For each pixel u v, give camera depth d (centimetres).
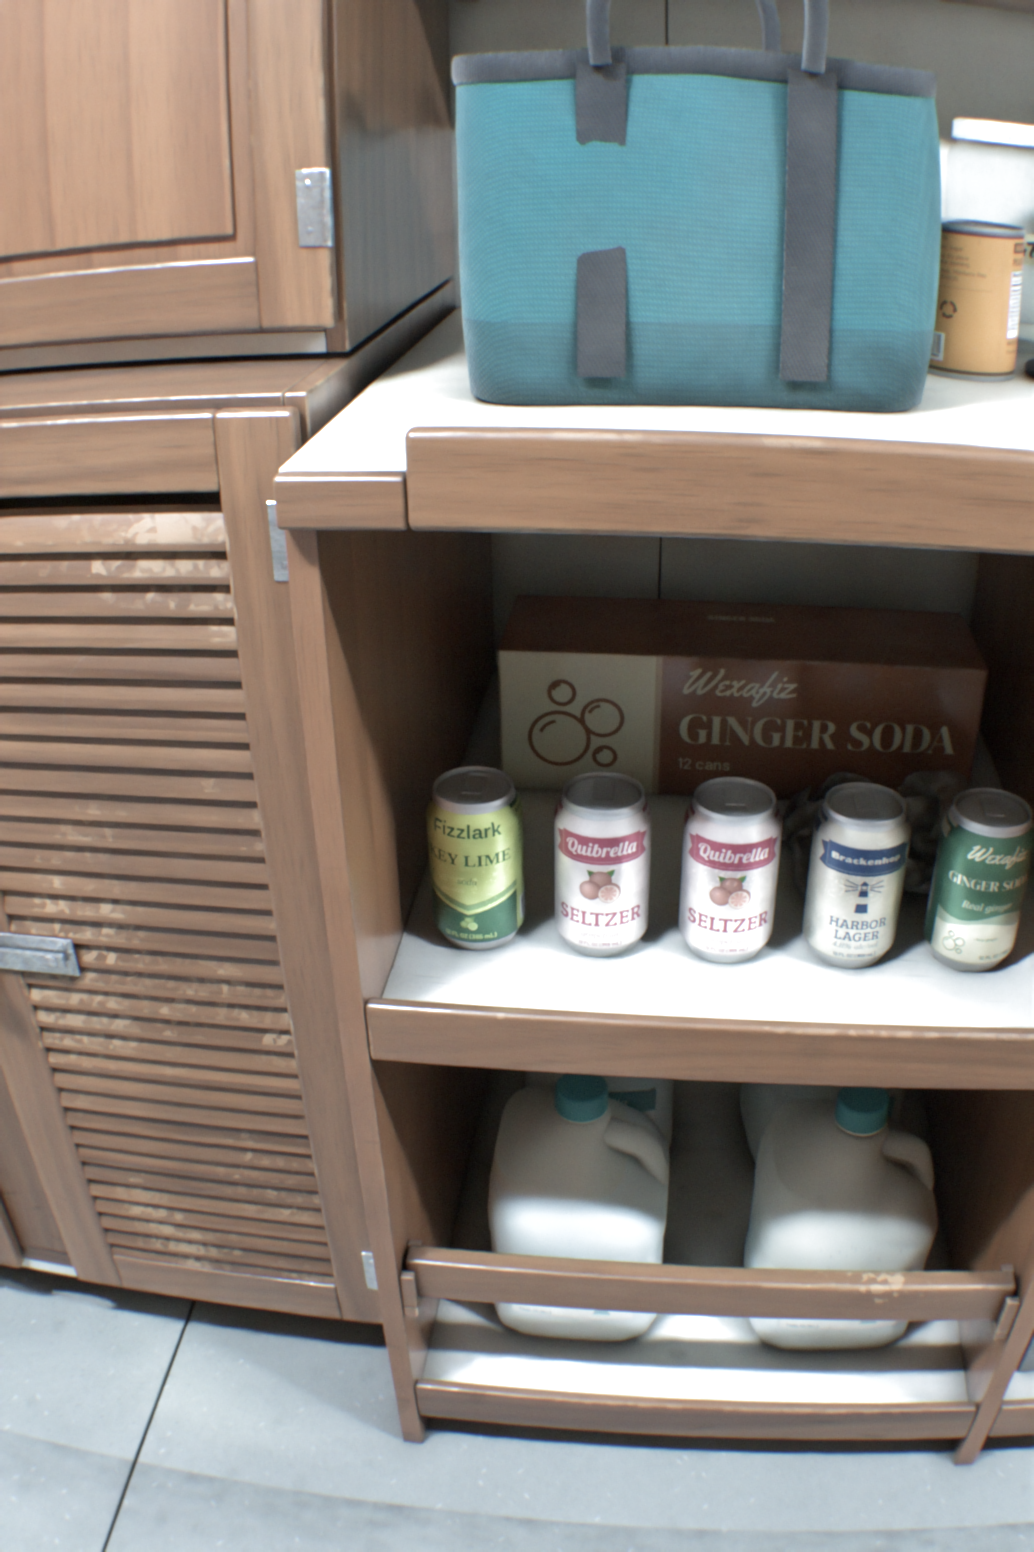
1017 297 85.1
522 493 64.1
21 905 93.1
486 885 89.7
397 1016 83.4
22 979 96.5
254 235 77.9
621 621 112.1
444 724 108.7
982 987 88.2
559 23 104.7
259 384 76.6
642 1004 87.6
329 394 78.5
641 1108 126.4
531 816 109.5
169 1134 103.1
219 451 74.3
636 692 107.8
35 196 76.9
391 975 90.6
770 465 62.0
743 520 63.6
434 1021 83.3
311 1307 112.3
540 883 100.7
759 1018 86.0
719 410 76.8
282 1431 109.7
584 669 107.3
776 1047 81.4
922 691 104.9
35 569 79.6
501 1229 105.9
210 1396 112.8
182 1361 116.3
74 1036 99.4
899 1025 80.7
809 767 109.4
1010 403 81.1
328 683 72.2
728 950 90.0
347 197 78.6
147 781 86.5
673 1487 104.5
